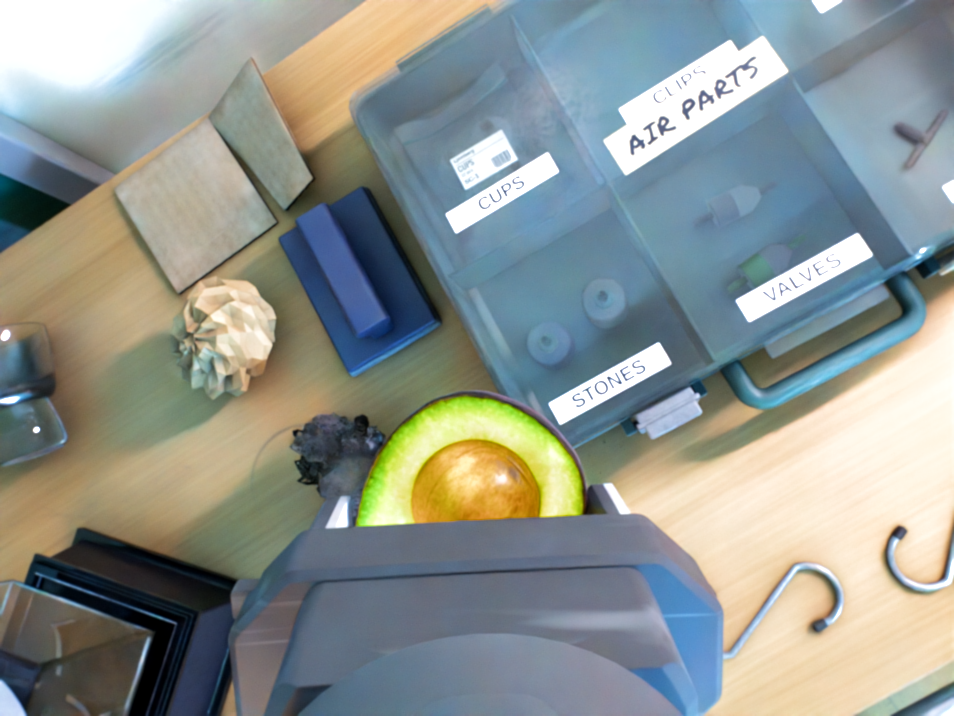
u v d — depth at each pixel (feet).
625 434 1.579
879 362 1.509
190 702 1.594
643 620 0.600
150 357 1.798
